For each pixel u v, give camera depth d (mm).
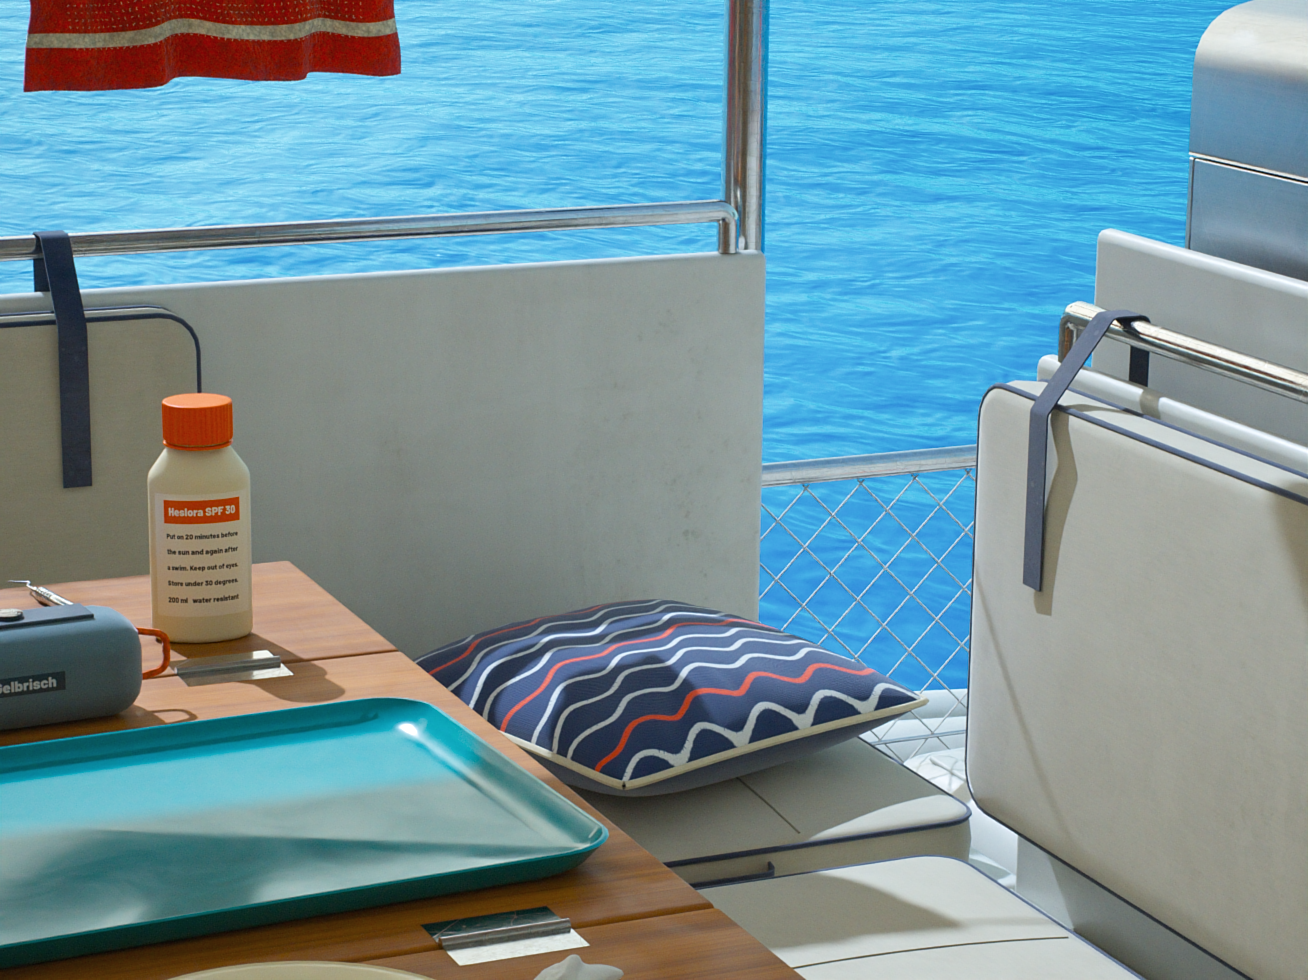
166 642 1947
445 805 1763
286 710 1881
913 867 2457
